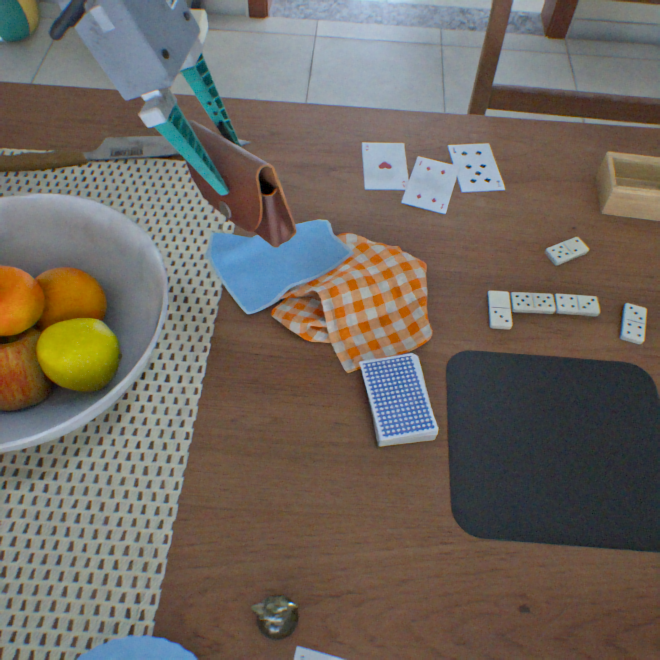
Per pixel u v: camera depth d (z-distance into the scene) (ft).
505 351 2.310
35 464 2.019
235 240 2.540
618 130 3.004
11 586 1.821
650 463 2.085
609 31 7.664
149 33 1.362
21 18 7.023
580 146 2.933
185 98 3.036
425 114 3.025
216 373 2.224
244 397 2.176
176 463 2.035
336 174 2.785
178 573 1.857
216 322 2.341
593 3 7.431
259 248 2.511
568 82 7.304
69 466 2.017
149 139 2.845
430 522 1.961
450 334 2.343
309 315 2.320
